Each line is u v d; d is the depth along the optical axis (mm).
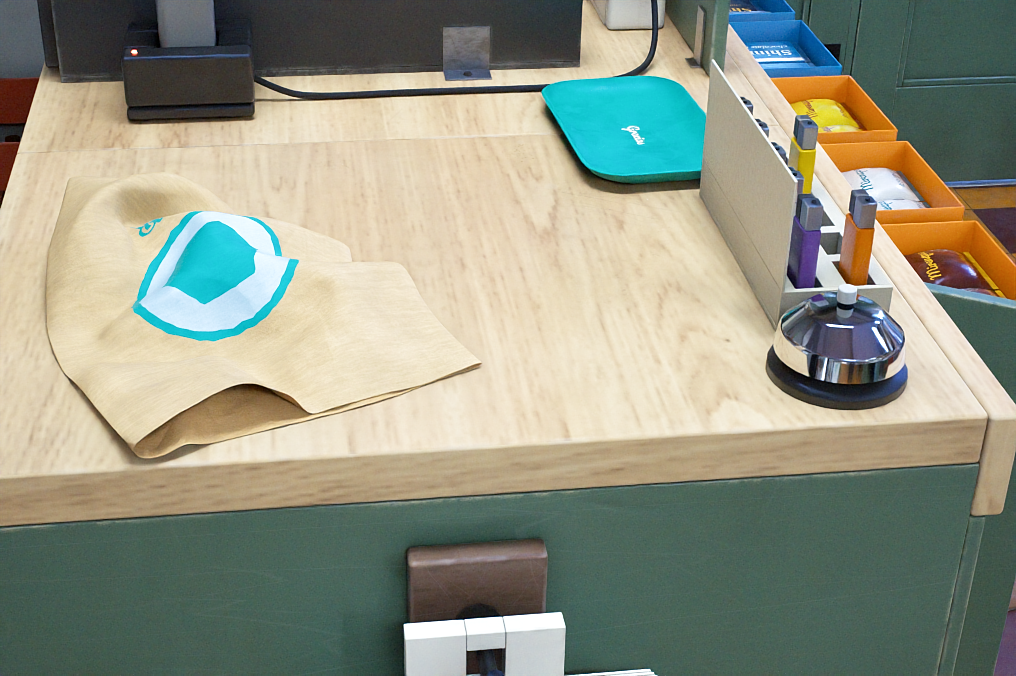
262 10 1339
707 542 955
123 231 1035
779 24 2058
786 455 930
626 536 944
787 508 950
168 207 1074
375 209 1153
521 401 938
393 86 1357
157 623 930
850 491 950
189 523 897
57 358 965
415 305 1001
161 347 974
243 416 912
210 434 896
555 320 1020
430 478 904
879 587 991
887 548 976
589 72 1394
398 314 987
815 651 1011
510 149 1249
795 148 1104
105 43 1336
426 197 1172
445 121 1294
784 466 934
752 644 1001
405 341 972
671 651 995
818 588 985
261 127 1277
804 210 986
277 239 1036
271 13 1342
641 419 924
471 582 921
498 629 900
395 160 1227
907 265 1096
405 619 953
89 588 910
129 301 1011
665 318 1025
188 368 927
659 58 1426
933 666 1032
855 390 936
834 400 934
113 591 914
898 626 1010
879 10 3233
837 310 942
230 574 919
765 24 2055
